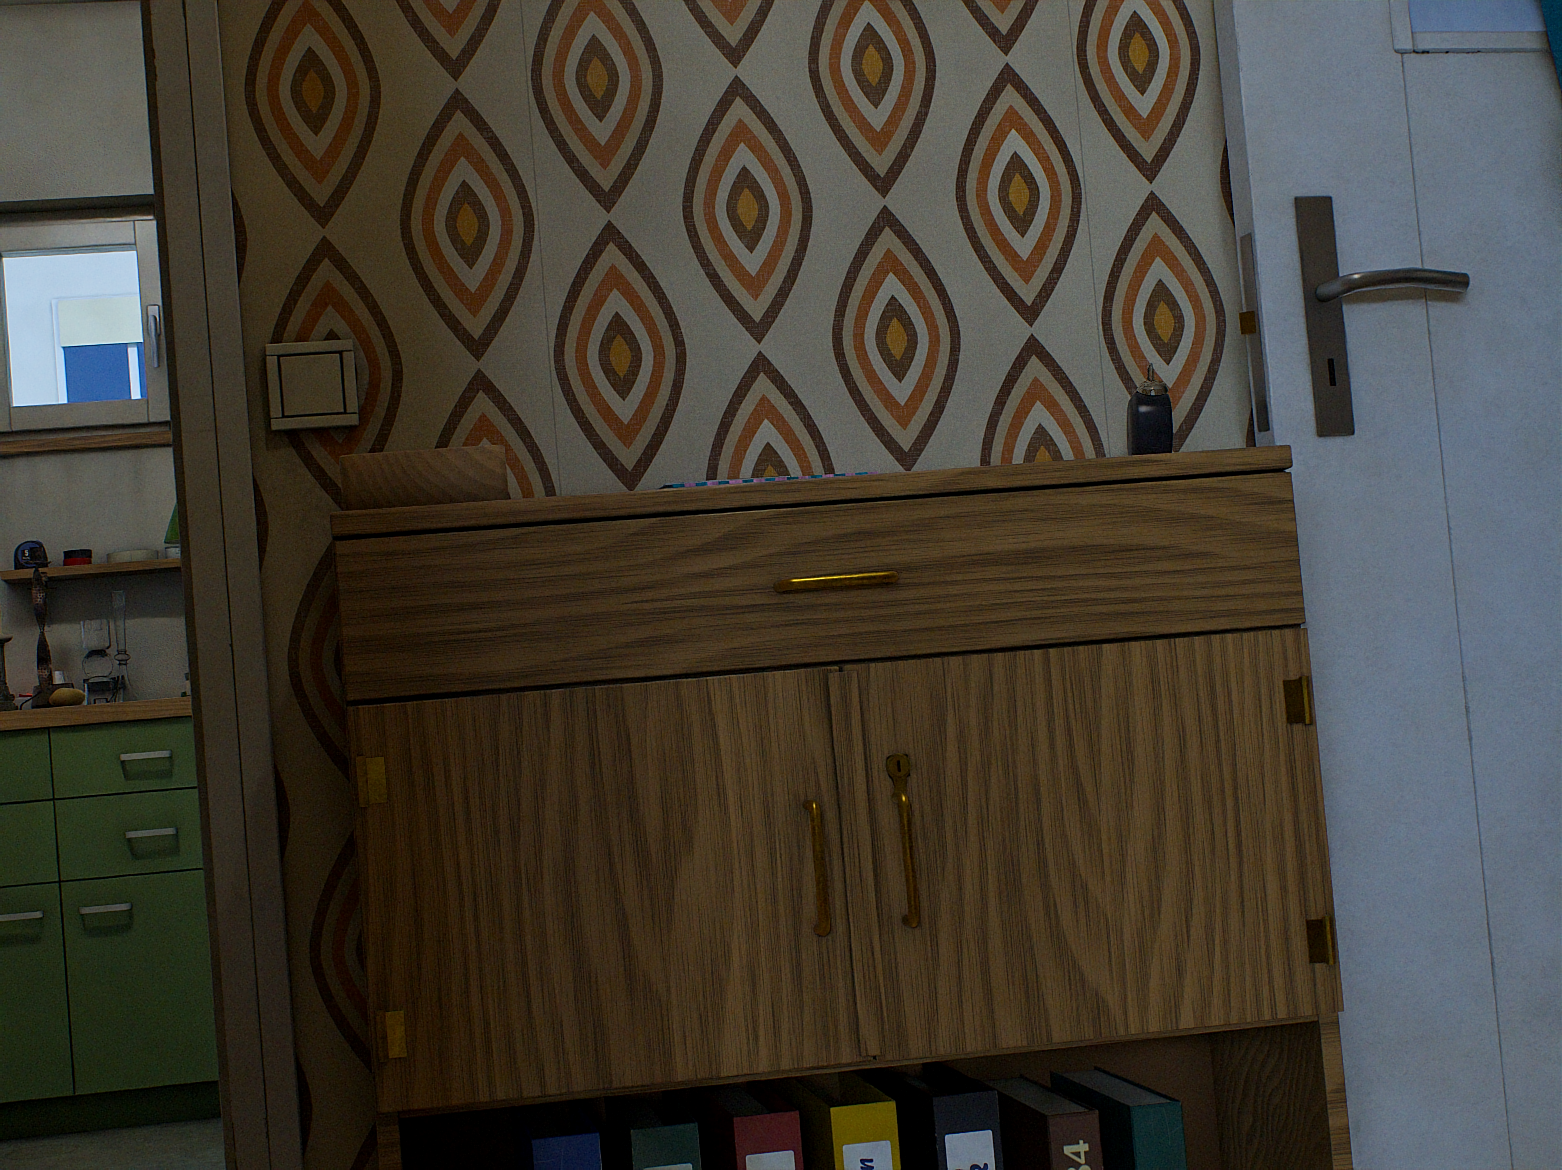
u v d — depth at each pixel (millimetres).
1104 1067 2523
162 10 2454
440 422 2477
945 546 2194
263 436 2451
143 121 6120
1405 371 2445
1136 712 2209
